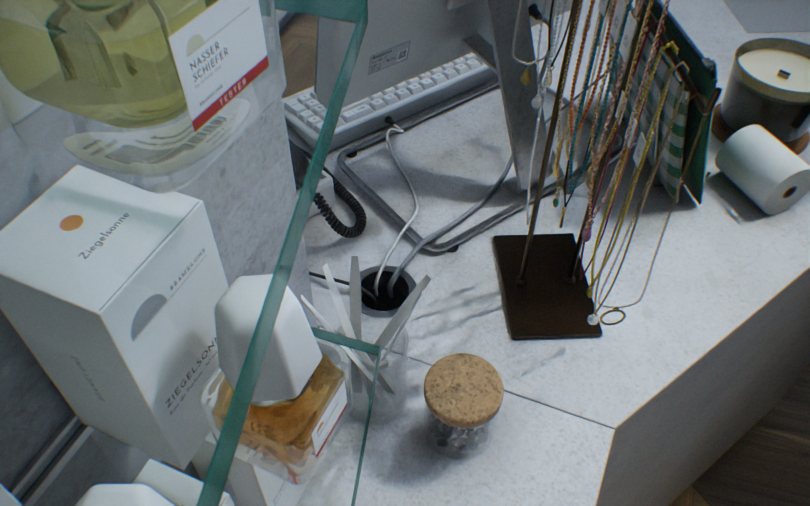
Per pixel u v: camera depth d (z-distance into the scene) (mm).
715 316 649
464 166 798
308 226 733
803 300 807
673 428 781
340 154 797
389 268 690
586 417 579
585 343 629
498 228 729
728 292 669
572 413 582
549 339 633
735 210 745
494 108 873
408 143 827
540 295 660
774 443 1582
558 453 557
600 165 560
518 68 688
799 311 844
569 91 897
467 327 642
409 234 714
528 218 628
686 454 1034
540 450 559
